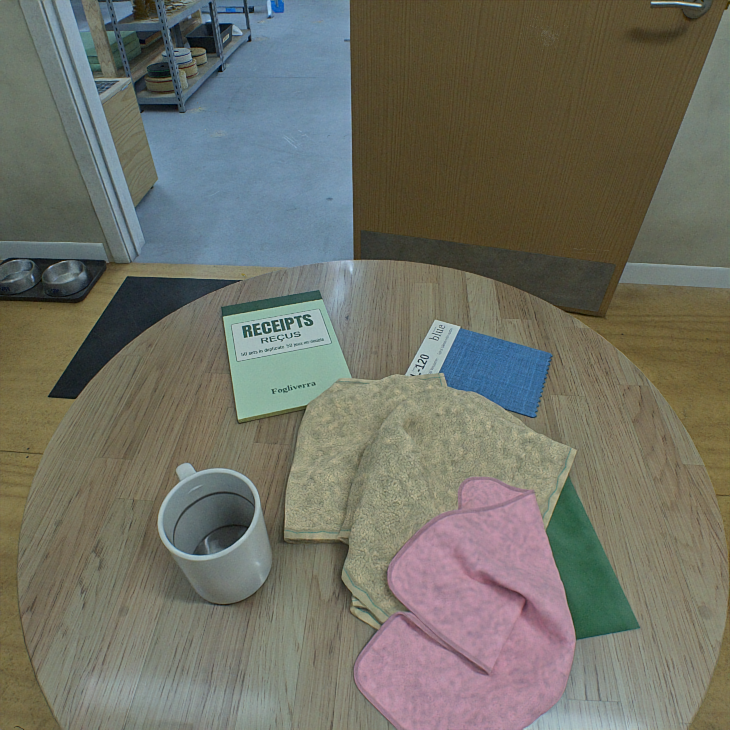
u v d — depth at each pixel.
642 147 1.439
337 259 2.142
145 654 0.415
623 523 0.495
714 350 1.743
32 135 1.782
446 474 0.512
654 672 0.401
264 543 0.429
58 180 1.900
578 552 0.474
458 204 1.701
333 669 0.408
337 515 0.495
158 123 3.282
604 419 0.588
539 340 0.684
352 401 0.578
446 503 0.494
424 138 1.581
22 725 0.981
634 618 0.430
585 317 1.870
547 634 0.408
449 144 1.575
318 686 0.399
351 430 0.571
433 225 1.777
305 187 2.608
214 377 0.639
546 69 1.369
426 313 0.725
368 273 0.794
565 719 0.380
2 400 1.598
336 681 0.401
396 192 1.727
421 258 1.878
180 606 0.443
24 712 0.998
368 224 1.838
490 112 1.481
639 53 1.288
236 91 3.719
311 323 0.699
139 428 0.583
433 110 1.518
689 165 1.685
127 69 3.238
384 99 1.531
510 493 0.511
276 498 0.519
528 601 0.428
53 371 1.689
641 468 0.540
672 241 1.885
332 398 0.571
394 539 0.450
